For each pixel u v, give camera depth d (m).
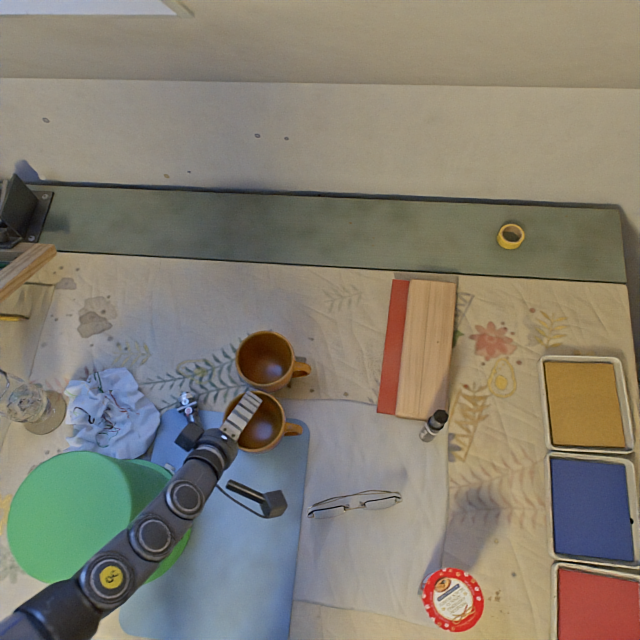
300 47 0.535
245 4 0.408
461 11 0.405
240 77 0.709
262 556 0.726
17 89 0.803
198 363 0.838
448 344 0.789
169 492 0.499
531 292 0.835
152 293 0.889
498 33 0.460
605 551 0.688
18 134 0.899
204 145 0.874
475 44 0.498
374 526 0.731
